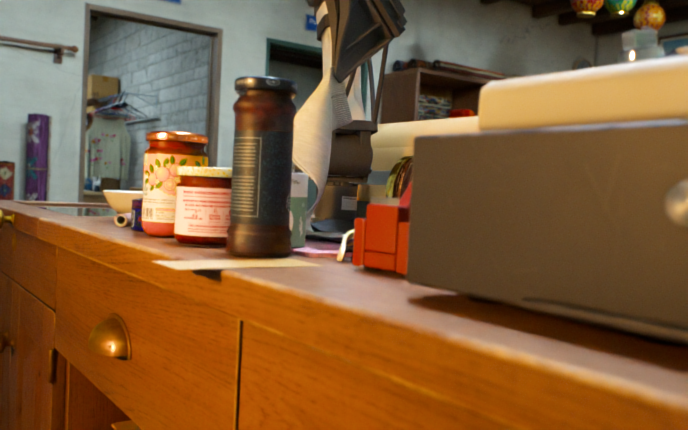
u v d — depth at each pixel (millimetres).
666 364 261
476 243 354
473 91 5940
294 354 452
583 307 295
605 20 7071
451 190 370
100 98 6553
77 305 901
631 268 283
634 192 282
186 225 651
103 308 805
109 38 7289
